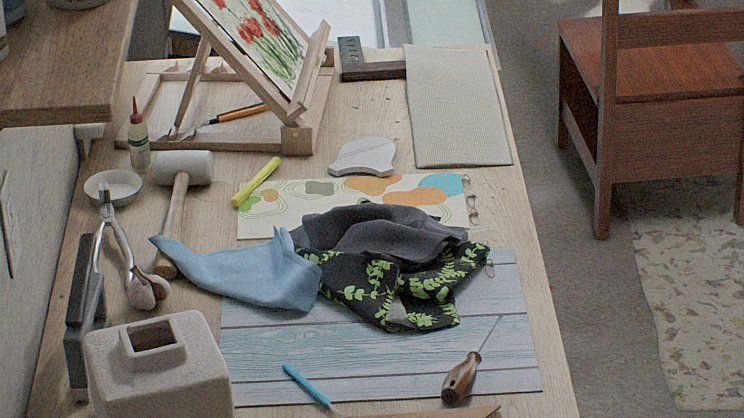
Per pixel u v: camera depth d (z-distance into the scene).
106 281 2.256
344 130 2.608
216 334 2.141
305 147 2.532
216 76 2.767
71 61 1.570
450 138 2.557
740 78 3.879
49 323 2.173
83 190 2.473
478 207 2.393
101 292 2.118
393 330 2.128
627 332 3.648
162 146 2.569
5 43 1.575
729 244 3.942
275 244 2.314
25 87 1.525
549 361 2.067
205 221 2.384
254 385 2.040
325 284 2.191
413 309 2.163
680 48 4.040
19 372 1.991
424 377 2.043
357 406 2.002
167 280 2.253
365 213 2.272
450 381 1.984
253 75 2.491
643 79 3.898
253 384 2.042
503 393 2.012
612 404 3.428
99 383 1.859
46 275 2.216
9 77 1.545
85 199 2.450
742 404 3.405
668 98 3.845
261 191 2.446
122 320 2.174
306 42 2.712
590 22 4.184
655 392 3.457
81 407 2.014
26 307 2.060
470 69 2.770
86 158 2.554
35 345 2.107
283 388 2.033
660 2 5.175
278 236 2.307
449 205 2.394
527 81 4.721
